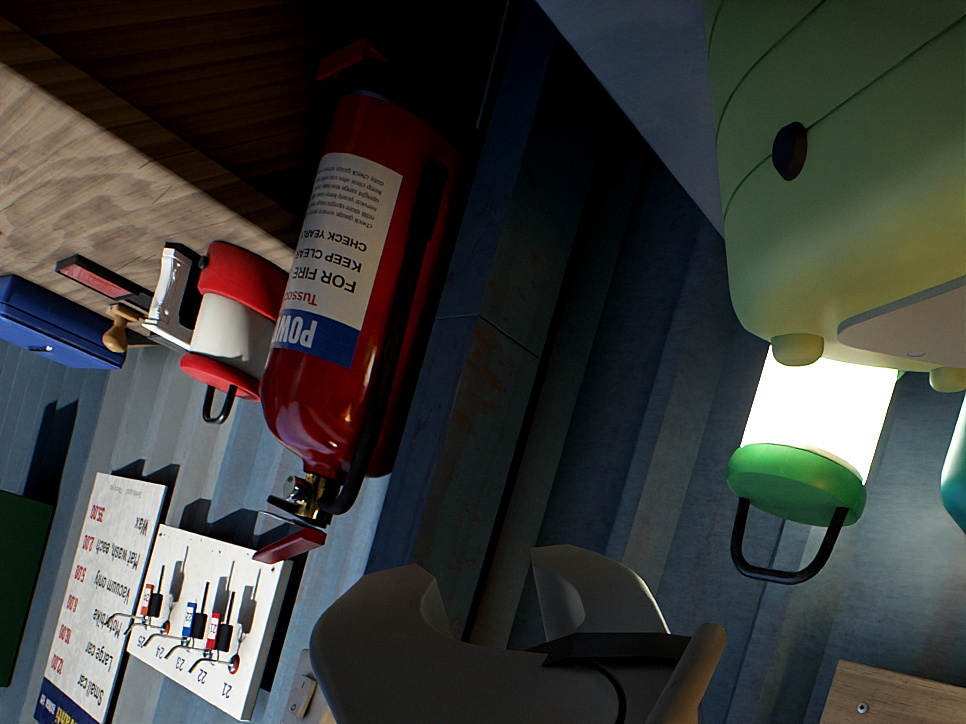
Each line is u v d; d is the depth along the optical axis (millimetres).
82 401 1660
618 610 162
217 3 712
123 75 673
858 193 165
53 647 1508
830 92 164
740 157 195
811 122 170
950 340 231
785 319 215
